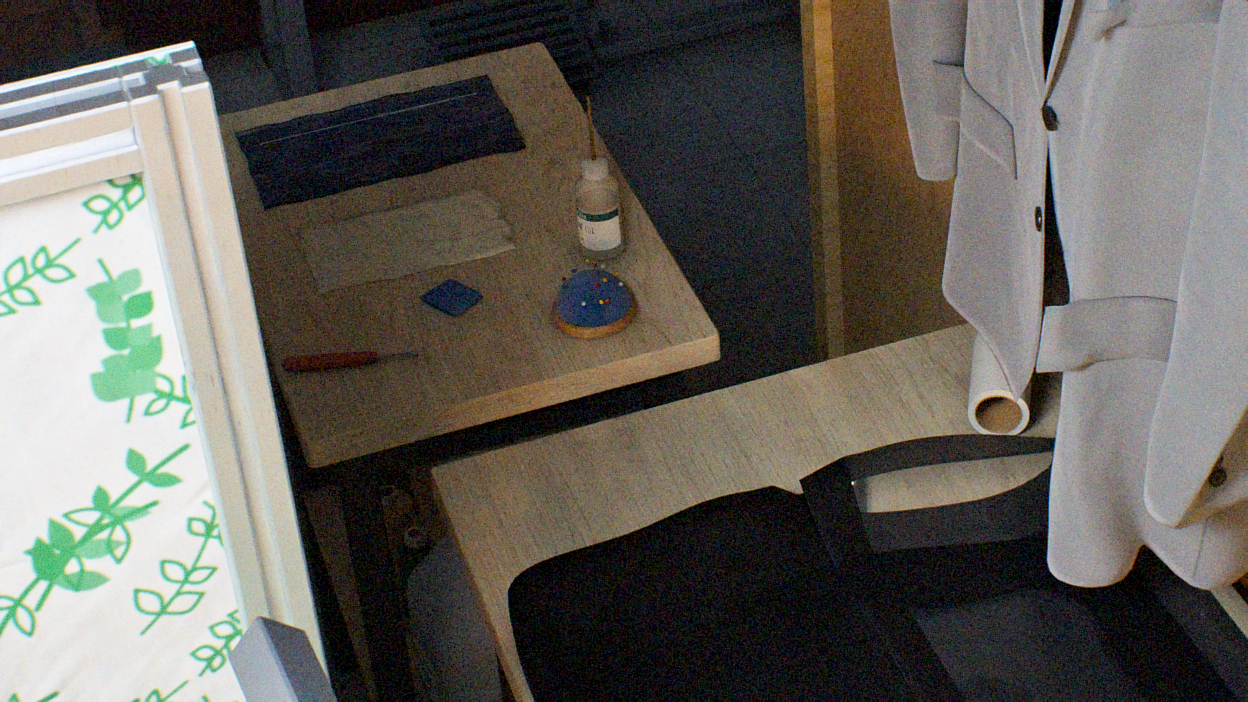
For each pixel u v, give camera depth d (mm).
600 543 2047
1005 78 1986
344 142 2664
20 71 4421
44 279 1288
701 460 2223
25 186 1212
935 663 1987
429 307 2410
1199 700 1934
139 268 1304
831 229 3036
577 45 4221
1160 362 1831
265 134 2688
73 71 1238
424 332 2377
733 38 4347
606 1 4488
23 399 1320
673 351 2332
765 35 4348
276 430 1337
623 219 2511
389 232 2520
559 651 1982
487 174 2598
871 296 2979
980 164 2092
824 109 2941
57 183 1217
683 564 2062
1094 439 1854
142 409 1349
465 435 2360
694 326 2354
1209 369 1698
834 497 2124
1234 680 1950
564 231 2501
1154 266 1791
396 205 2561
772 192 3941
